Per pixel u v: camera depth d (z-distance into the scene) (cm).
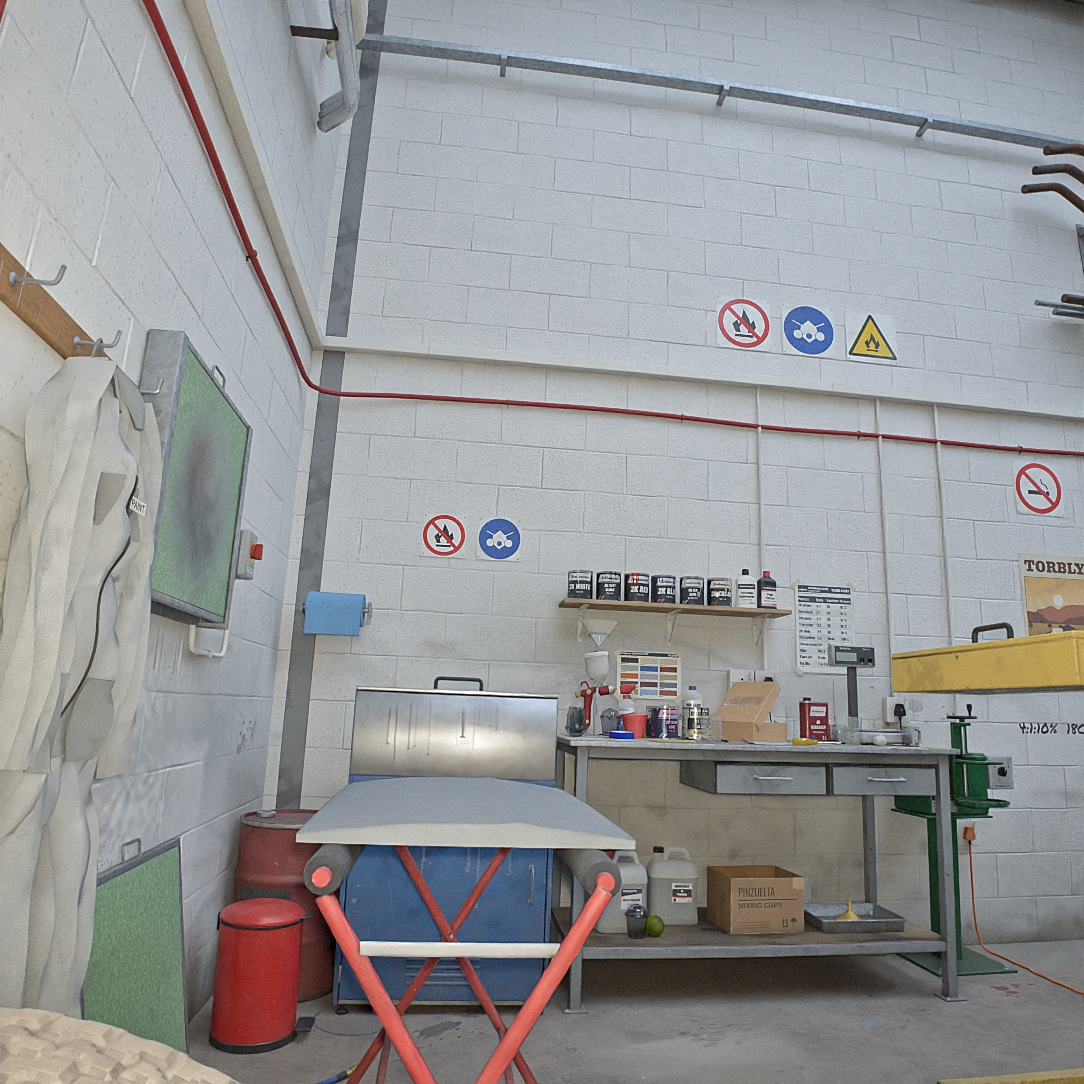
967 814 316.3
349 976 241.6
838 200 410.4
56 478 112.6
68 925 122.8
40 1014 52.8
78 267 138.7
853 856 337.3
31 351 125.3
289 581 332.1
